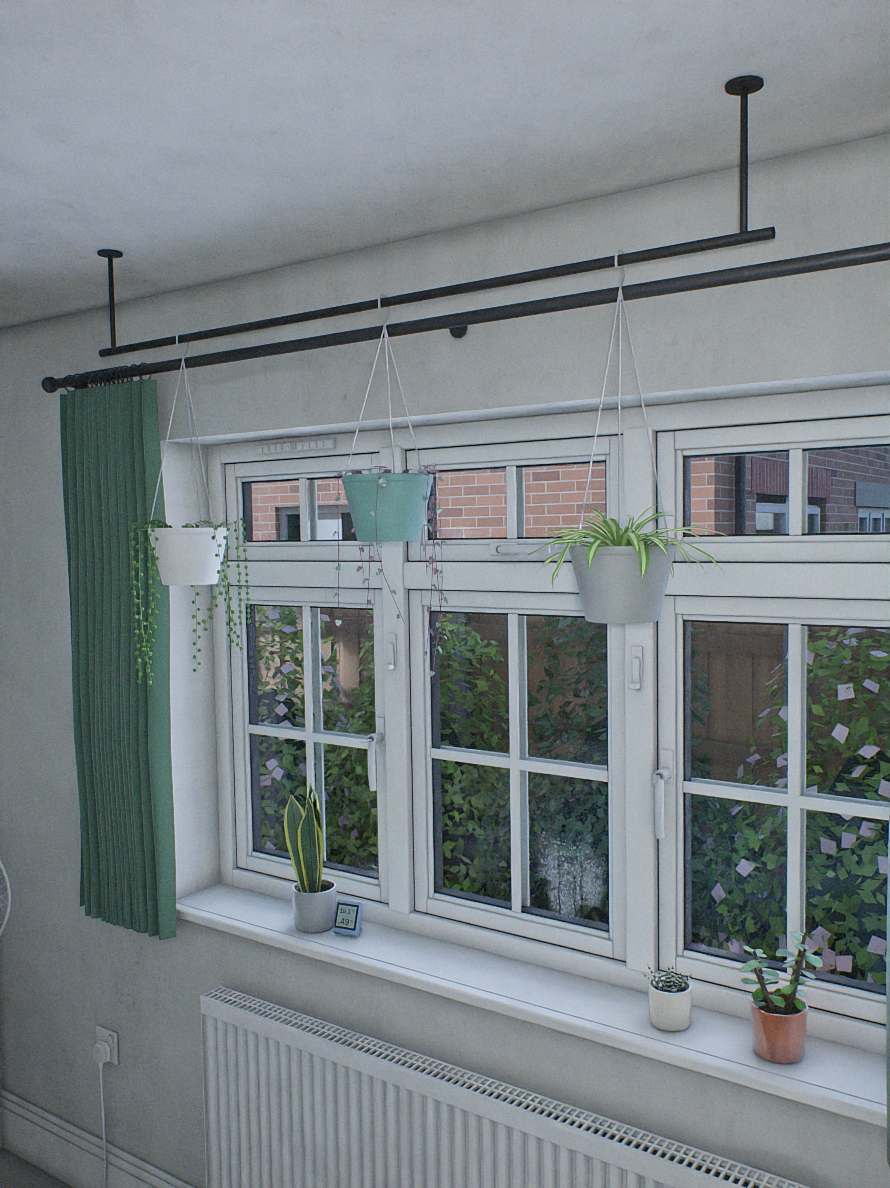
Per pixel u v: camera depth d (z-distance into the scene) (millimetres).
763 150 1587
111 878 2546
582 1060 1923
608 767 2058
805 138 1540
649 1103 1849
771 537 1843
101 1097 2747
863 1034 1783
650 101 1398
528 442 2107
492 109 1416
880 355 1551
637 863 2003
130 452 2415
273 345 2152
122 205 1799
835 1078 1692
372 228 1958
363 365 2118
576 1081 1933
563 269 1504
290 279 2218
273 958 2376
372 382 2107
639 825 1995
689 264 1712
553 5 1139
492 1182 1949
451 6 1138
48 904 2874
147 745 2443
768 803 1877
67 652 2753
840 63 1293
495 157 1598
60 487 2726
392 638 2309
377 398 2103
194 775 2620
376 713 2389
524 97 1379
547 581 2083
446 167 1638
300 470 2469
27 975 2955
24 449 2807
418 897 2343
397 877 2349
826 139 1546
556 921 2150
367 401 2118
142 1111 2690
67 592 2736
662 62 1282
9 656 2908
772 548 1835
